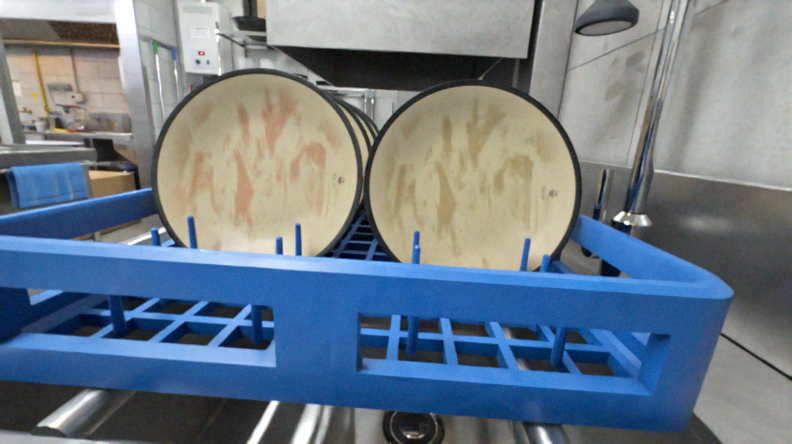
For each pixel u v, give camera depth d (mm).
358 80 1318
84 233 278
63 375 201
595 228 310
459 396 194
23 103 4412
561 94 723
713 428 204
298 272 178
